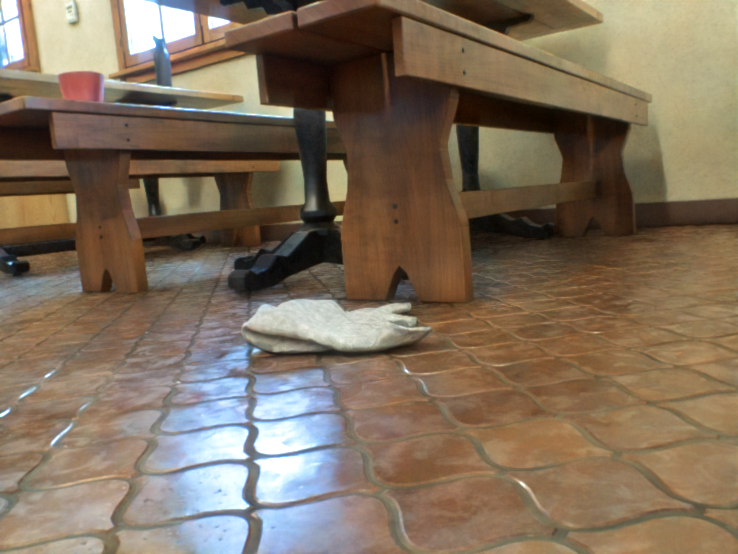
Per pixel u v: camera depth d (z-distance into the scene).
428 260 1.076
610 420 0.494
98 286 1.654
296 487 0.422
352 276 1.171
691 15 2.110
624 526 0.345
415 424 0.520
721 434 0.455
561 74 1.396
